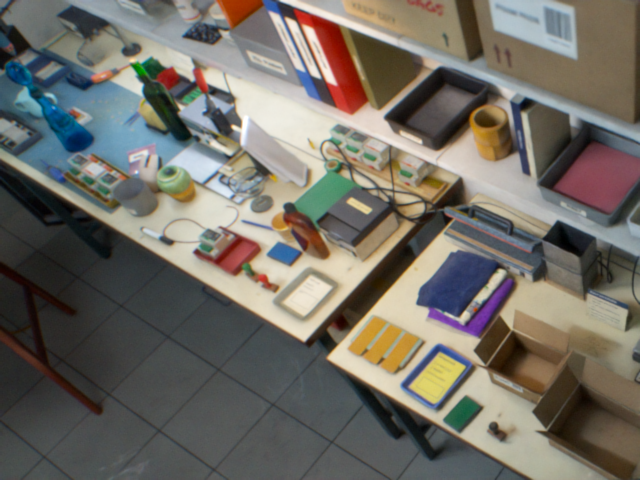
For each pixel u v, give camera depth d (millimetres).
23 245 3211
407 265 2586
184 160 2226
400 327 1944
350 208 1985
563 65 1197
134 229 2089
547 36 1161
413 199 2146
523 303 1986
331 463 2632
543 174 1557
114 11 1997
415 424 2377
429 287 1974
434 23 1284
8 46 2269
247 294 1957
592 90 1208
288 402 2769
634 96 1168
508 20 1179
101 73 2446
